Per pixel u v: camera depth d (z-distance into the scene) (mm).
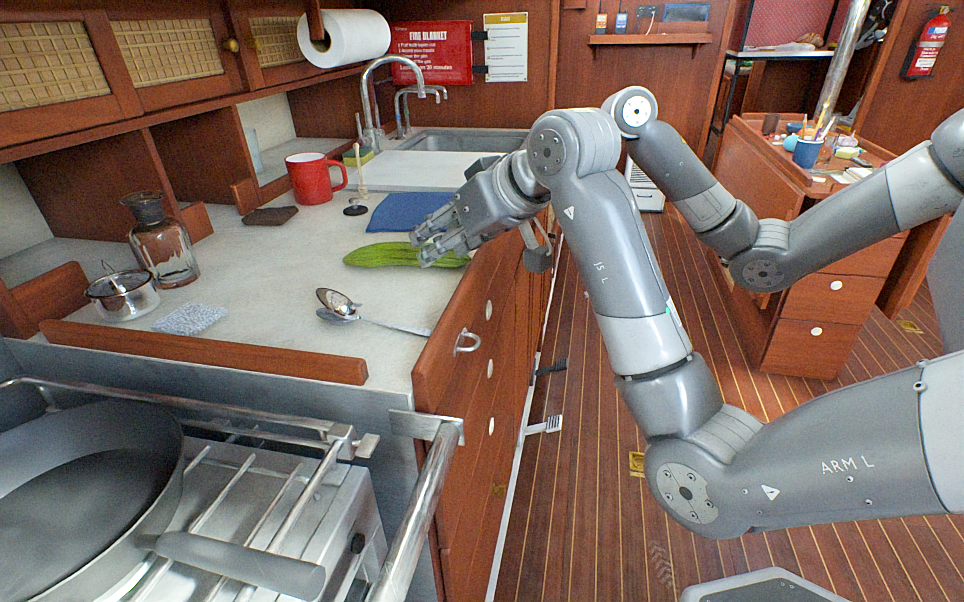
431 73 1452
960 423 242
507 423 1122
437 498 410
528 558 1234
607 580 1182
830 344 1696
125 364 544
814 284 1595
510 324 1011
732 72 5637
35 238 809
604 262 399
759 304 1679
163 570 350
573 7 2945
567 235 421
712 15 2835
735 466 353
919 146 552
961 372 250
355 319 571
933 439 251
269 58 943
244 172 913
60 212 803
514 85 1459
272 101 1365
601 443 1555
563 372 1864
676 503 402
